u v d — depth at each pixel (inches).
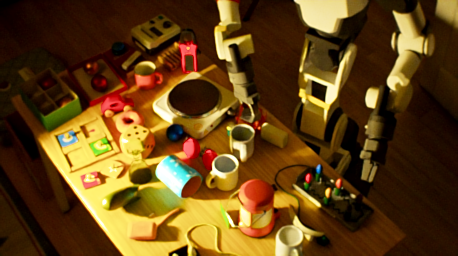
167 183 86.77
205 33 155.55
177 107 95.70
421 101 139.92
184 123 94.48
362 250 81.71
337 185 85.61
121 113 98.15
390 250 81.97
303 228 78.80
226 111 96.09
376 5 162.61
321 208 86.08
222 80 102.57
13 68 136.61
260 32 155.53
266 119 95.71
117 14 161.22
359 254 81.32
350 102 139.87
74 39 155.20
